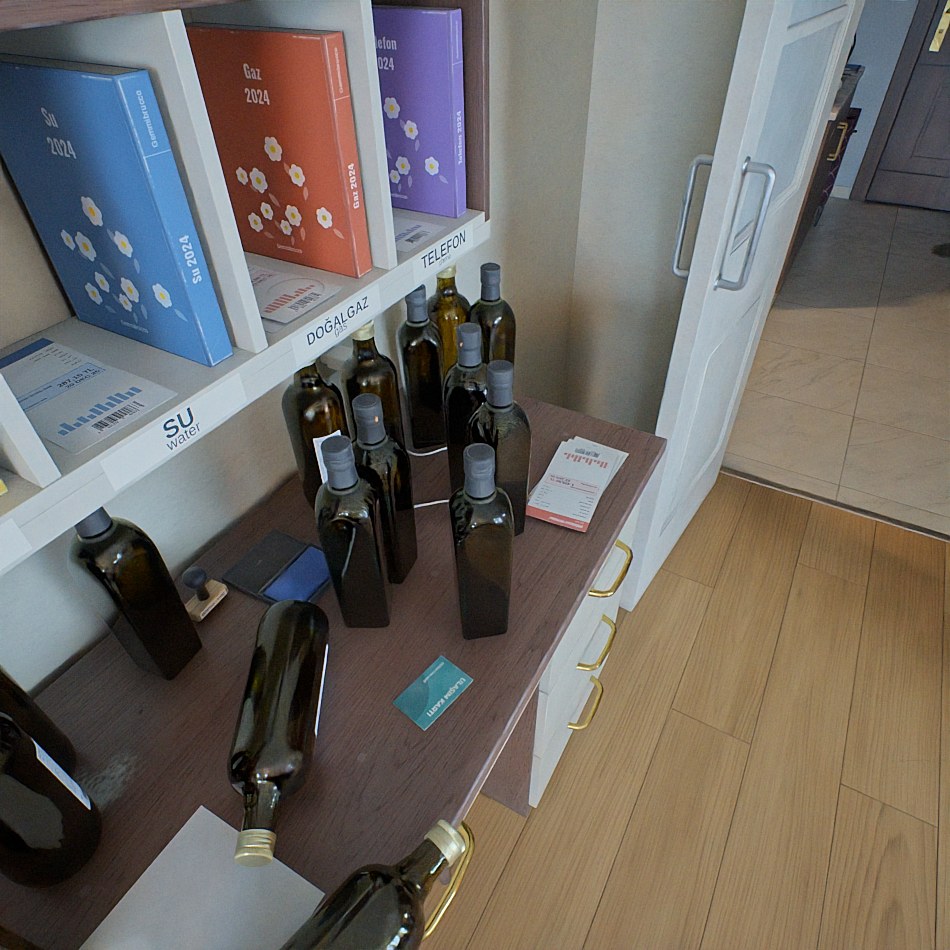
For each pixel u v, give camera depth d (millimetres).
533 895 1270
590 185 1810
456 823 665
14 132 538
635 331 2007
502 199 1438
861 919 1234
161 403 556
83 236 577
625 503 1014
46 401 559
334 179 677
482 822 1374
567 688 1180
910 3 3646
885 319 3049
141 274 566
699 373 1347
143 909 604
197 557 963
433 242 826
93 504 513
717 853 1323
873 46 3829
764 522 2042
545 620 847
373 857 635
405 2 795
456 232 862
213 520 967
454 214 887
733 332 1492
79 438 518
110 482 520
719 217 1068
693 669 1647
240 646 822
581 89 1617
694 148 1626
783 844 1335
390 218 731
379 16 774
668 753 1482
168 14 445
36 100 500
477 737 727
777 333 2961
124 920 597
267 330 651
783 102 1153
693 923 1232
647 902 1259
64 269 628
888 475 2205
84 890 617
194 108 483
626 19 1536
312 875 624
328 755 713
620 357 2088
